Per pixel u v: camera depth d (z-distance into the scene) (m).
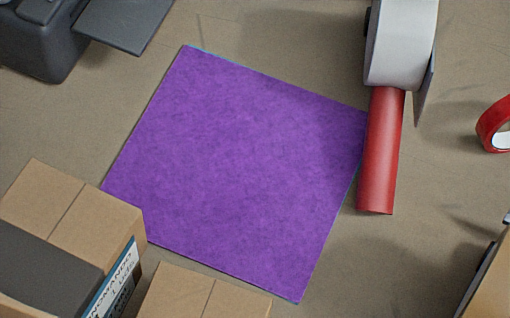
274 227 0.810
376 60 0.772
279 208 0.820
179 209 0.816
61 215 0.659
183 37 0.920
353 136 0.863
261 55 0.913
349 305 0.780
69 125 0.861
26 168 0.677
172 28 0.925
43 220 0.656
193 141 0.853
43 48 0.818
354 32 0.933
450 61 0.919
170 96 0.878
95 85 0.886
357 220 0.822
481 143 0.870
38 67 0.852
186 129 0.859
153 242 0.798
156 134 0.855
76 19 0.843
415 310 0.781
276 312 0.774
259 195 0.826
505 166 0.858
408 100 0.892
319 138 0.860
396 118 0.804
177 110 0.870
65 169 0.837
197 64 0.898
